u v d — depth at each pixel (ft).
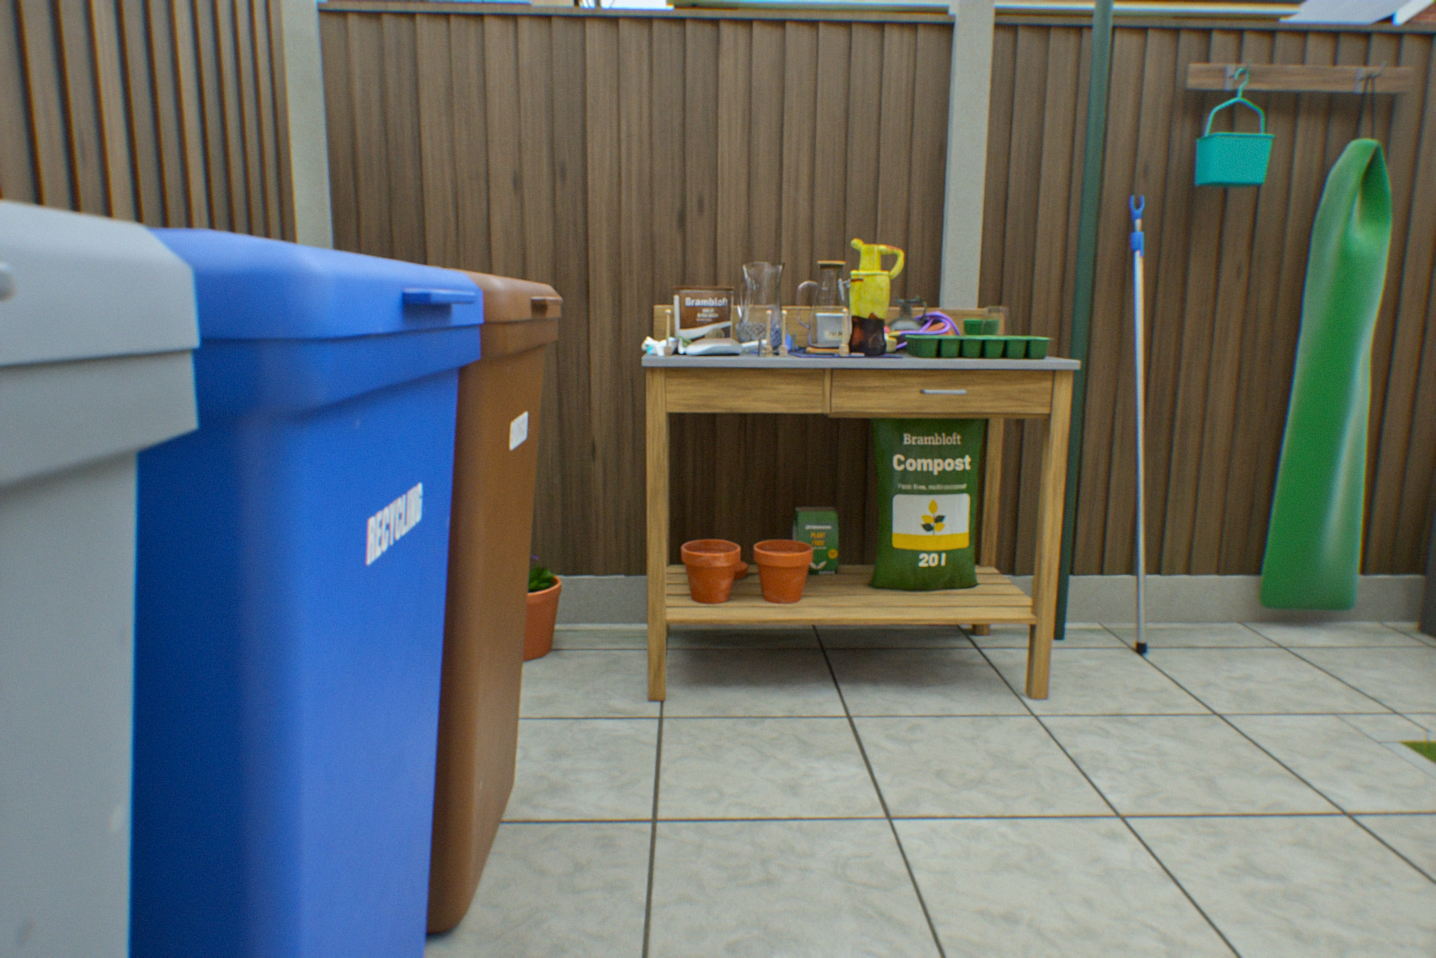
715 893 5.174
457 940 4.774
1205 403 9.396
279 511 2.072
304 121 8.526
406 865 3.463
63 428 1.211
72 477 1.348
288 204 8.141
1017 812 6.038
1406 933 4.901
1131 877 5.357
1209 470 9.501
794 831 5.796
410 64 8.596
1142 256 8.881
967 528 8.258
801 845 5.644
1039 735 7.131
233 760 2.156
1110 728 7.265
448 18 8.545
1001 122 8.858
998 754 6.819
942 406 7.327
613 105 8.722
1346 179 8.686
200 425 1.983
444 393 3.431
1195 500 9.574
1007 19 8.656
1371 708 7.683
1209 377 9.325
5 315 1.077
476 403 4.159
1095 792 6.301
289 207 8.170
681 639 9.113
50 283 1.156
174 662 2.096
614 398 9.195
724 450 9.301
